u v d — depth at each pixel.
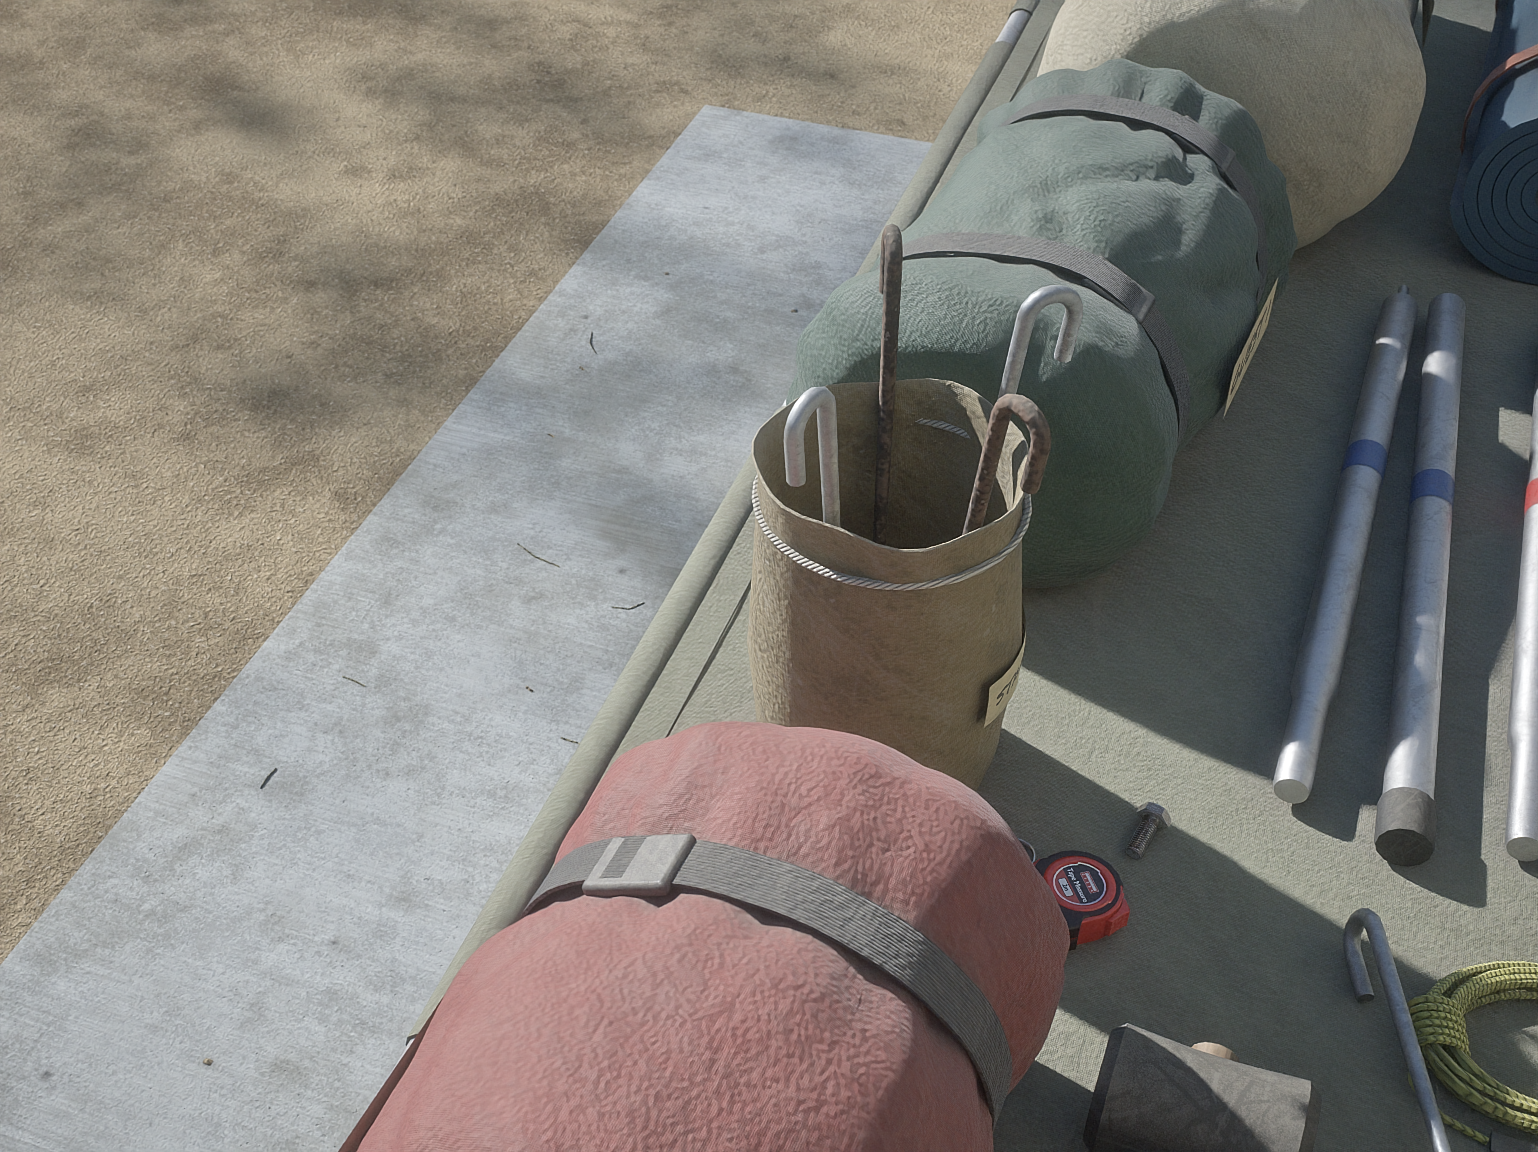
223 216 2.306
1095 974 0.920
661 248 2.251
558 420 1.976
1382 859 0.977
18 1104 1.328
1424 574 1.113
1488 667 1.091
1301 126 1.335
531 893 0.950
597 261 2.227
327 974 1.417
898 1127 0.665
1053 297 0.854
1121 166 1.153
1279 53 1.306
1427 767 0.993
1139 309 1.077
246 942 1.440
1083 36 1.365
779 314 2.139
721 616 1.116
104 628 1.719
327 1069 1.352
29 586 1.764
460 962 0.914
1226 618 1.125
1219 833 0.992
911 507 0.999
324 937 1.445
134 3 2.796
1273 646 1.106
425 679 1.668
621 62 2.651
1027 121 1.229
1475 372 1.329
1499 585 1.148
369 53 2.668
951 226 1.146
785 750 0.774
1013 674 0.938
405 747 1.603
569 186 2.370
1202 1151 0.793
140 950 1.434
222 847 1.515
